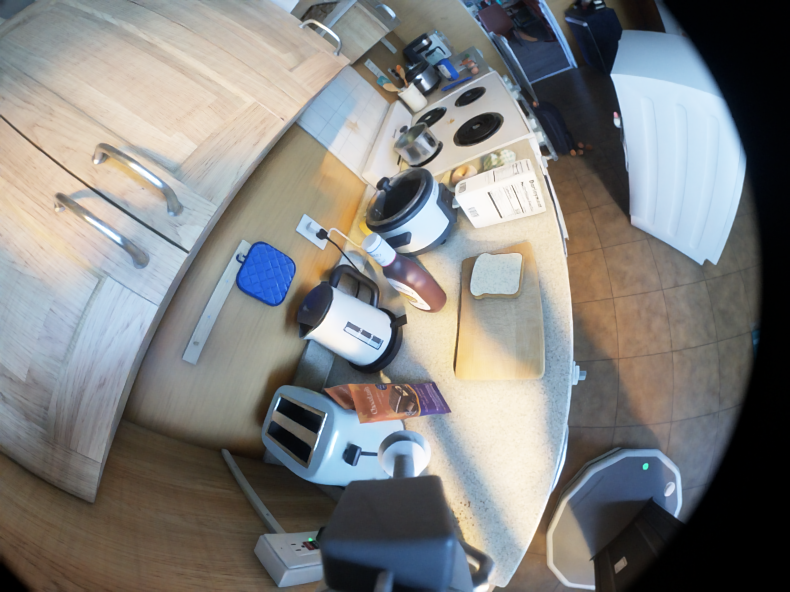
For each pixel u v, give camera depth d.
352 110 1.018
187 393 0.493
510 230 0.473
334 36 0.455
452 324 0.490
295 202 0.761
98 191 0.198
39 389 0.129
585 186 0.988
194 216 0.269
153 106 0.239
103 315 0.192
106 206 0.203
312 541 0.215
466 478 0.291
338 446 0.335
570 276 0.938
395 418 0.351
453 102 0.983
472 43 1.617
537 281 0.362
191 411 0.489
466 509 0.253
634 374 0.471
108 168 0.204
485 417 0.333
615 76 0.274
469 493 0.269
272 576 0.149
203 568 0.126
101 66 0.180
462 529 0.232
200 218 0.273
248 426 0.565
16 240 0.129
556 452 0.208
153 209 0.239
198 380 0.516
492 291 0.421
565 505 0.346
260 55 0.357
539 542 0.385
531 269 0.381
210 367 0.540
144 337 0.218
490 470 0.271
